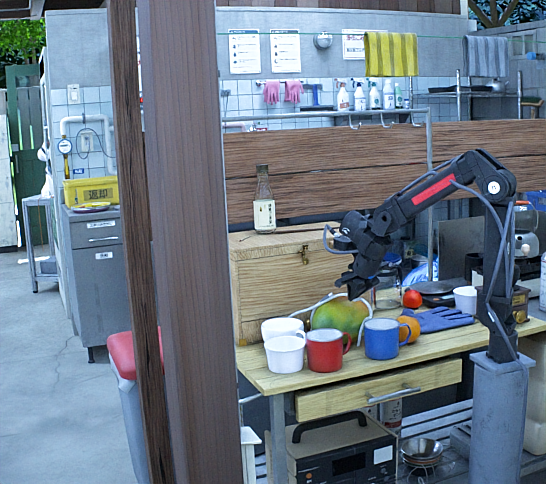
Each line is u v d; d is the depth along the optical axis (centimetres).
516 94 446.4
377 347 149.7
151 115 116.9
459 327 169.2
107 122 393.4
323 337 151.5
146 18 113.4
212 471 128.2
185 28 113.0
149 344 190.3
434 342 159.6
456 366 156.9
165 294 122.5
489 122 226.2
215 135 118.1
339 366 145.9
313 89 439.6
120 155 179.0
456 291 184.7
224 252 122.2
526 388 127.6
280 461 145.4
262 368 149.6
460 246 217.4
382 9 467.2
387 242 146.1
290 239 168.5
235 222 196.6
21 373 348.3
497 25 1863.4
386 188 214.2
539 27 415.5
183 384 123.1
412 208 138.1
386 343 149.2
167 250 118.2
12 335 414.3
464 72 222.4
